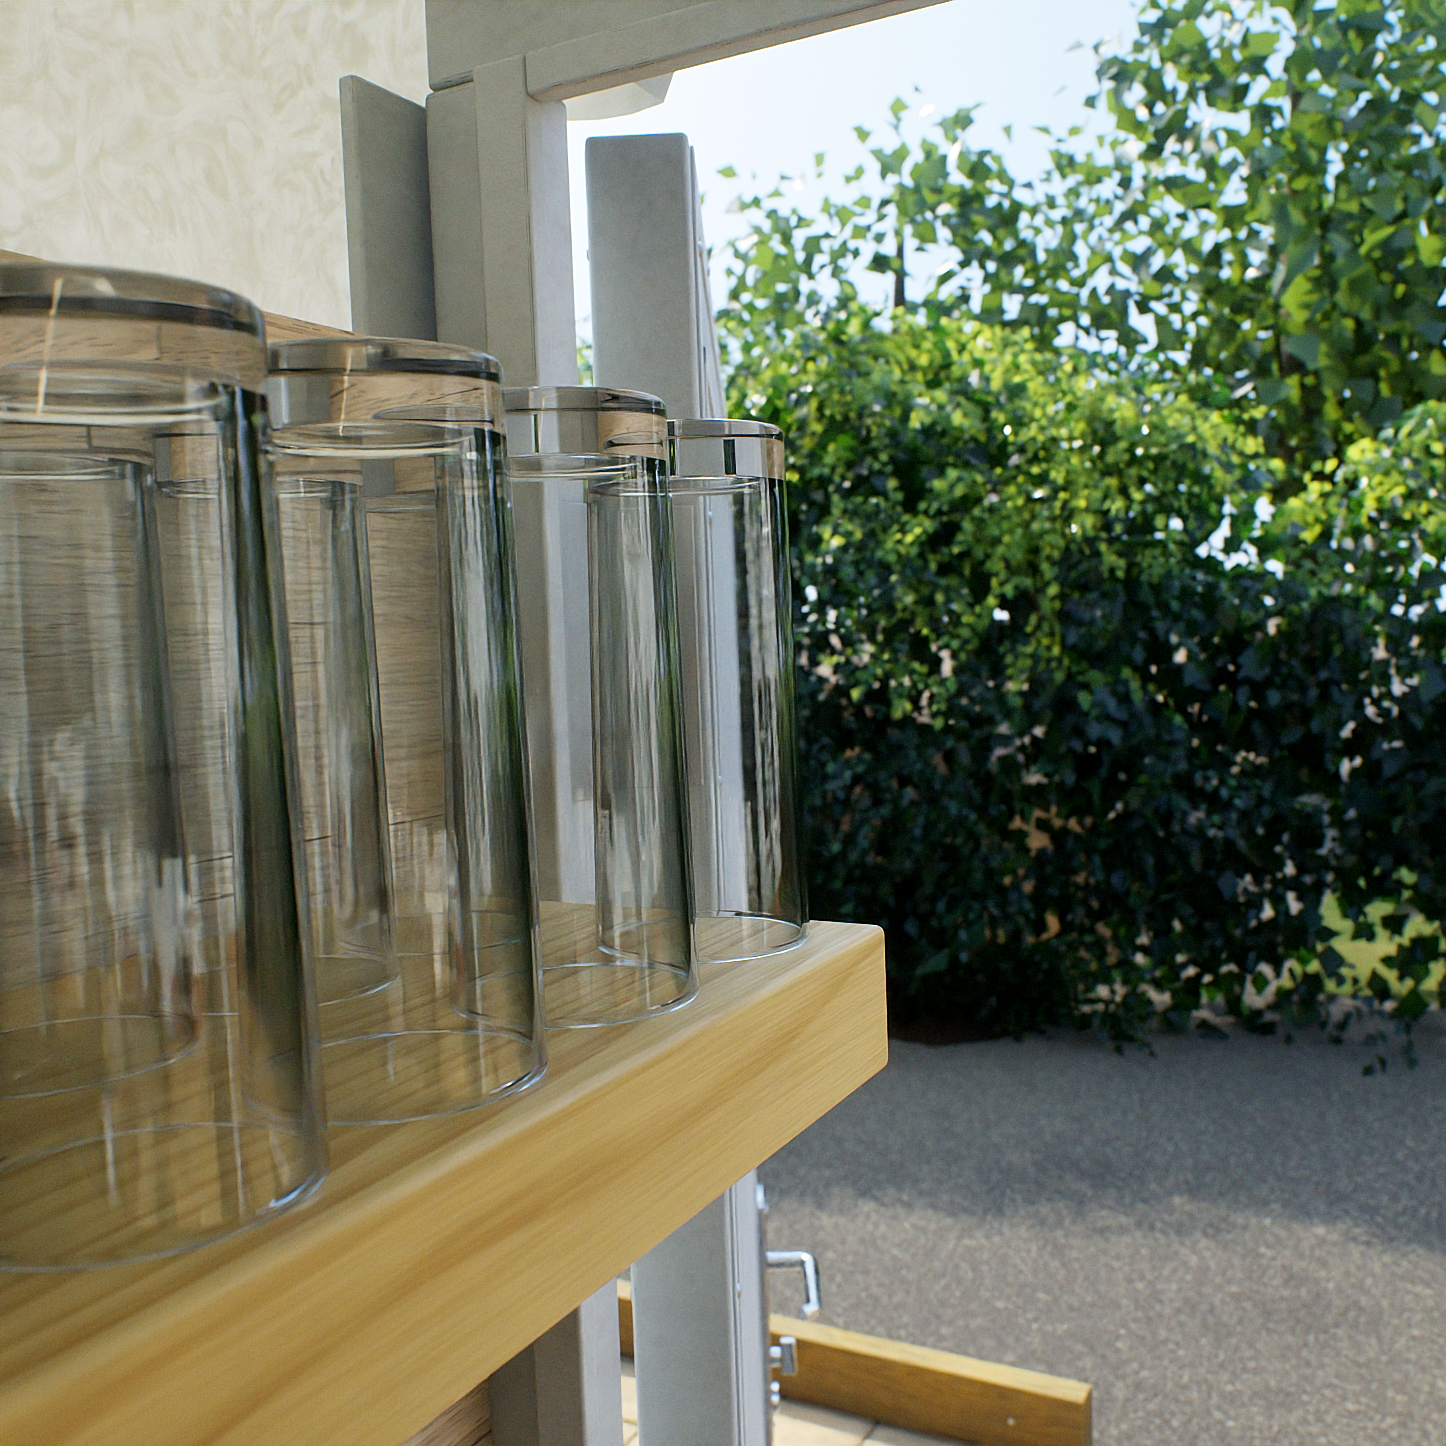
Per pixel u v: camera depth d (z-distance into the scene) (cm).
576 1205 28.6
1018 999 788.5
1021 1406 386.1
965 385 812.3
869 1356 407.0
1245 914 772.3
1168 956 746.0
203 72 48.2
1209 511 741.8
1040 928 807.6
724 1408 62.8
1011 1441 388.2
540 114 52.5
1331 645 728.7
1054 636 798.0
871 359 896.0
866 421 833.2
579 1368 54.9
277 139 51.8
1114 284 1777.9
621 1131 30.1
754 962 39.1
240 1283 20.9
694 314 59.8
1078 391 754.8
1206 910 746.8
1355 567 733.6
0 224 43.1
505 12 53.0
